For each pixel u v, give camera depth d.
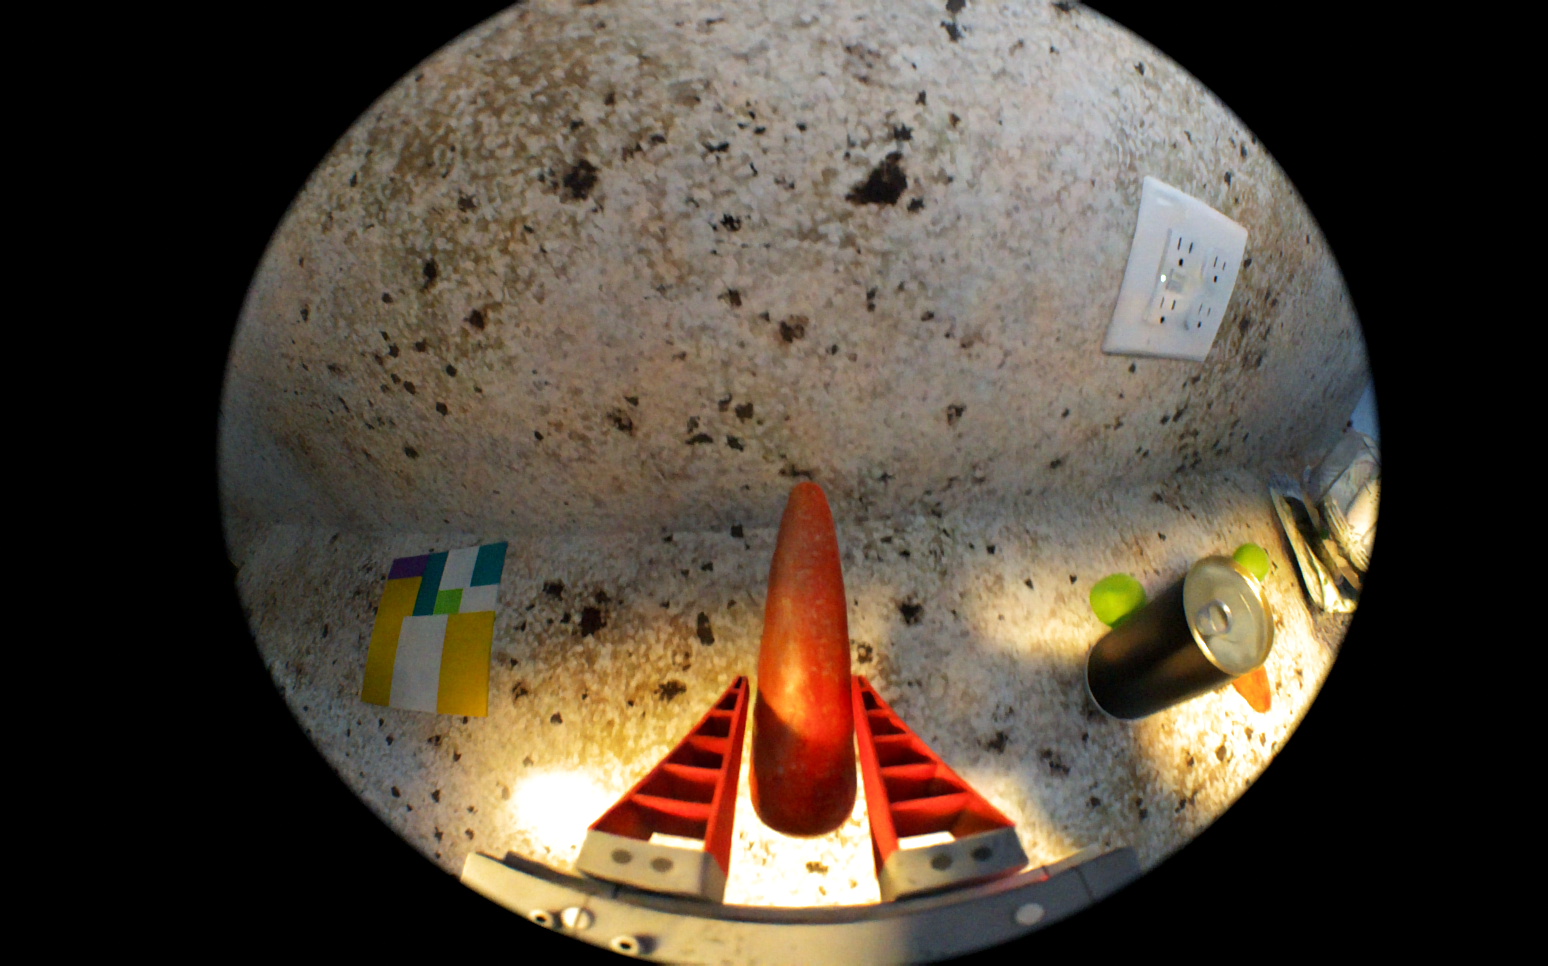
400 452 0.214
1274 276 0.137
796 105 0.108
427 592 0.237
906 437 0.242
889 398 0.220
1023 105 0.101
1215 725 0.123
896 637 0.227
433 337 0.159
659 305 0.170
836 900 0.096
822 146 0.123
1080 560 0.257
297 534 0.265
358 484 0.233
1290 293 0.143
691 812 0.062
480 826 0.102
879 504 0.288
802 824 0.088
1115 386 0.220
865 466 0.258
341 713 0.124
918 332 0.190
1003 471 0.273
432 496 0.251
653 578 0.266
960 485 0.280
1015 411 0.232
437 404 0.191
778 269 0.163
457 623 0.219
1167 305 0.164
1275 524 0.242
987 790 0.142
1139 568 0.242
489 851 0.089
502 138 0.096
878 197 0.140
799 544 0.143
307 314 0.116
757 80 0.098
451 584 0.246
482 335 0.165
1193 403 0.234
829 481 0.266
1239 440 0.278
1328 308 0.138
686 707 0.194
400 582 0.240
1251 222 0.113
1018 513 0.299
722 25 0.076
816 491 0.160
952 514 0.303
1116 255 0.153
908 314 0.183
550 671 0.204
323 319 0.125
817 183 0.135
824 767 0.100
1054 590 0.241
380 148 0.071
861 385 0.212
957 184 0.134
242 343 0.096
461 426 0.206
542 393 0.197
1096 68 0.075
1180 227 0.128
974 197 0.138
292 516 0.263
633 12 0.063
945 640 0.222
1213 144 0.083
